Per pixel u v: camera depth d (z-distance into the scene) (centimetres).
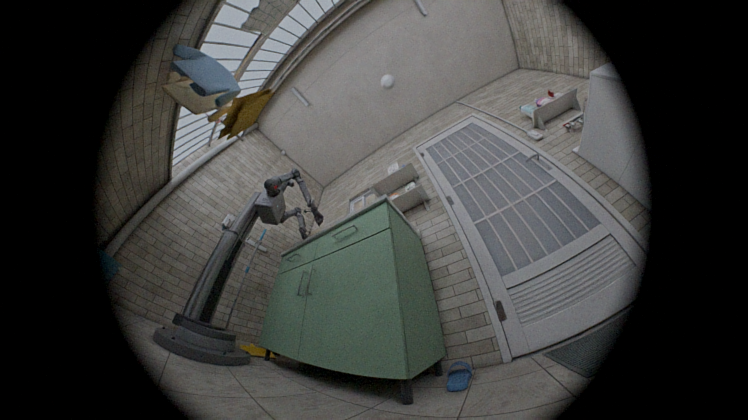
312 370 66.7
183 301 69.8
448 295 76.0
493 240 78.4
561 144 70.1
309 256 97.4
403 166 156.9
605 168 41.4
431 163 152.8
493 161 107.0
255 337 102.5
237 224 95.6
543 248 56.5
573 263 43.1
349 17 122.2
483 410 16.7
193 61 34.5
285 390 33.0
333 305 61.3
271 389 31.1
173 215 85.9
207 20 28.5
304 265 94.8
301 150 250.5
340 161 270.7
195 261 90.9
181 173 95.7
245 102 58.4
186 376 17.8
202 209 112.0
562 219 55.7
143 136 39.3
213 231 115.1
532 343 38.4
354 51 153.1
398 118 220.4
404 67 168.4
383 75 176.4
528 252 61.7
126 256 44.3
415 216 125.7
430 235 106.9
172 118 53.8
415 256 82.3
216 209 125.0
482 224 88.3
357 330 47.8
